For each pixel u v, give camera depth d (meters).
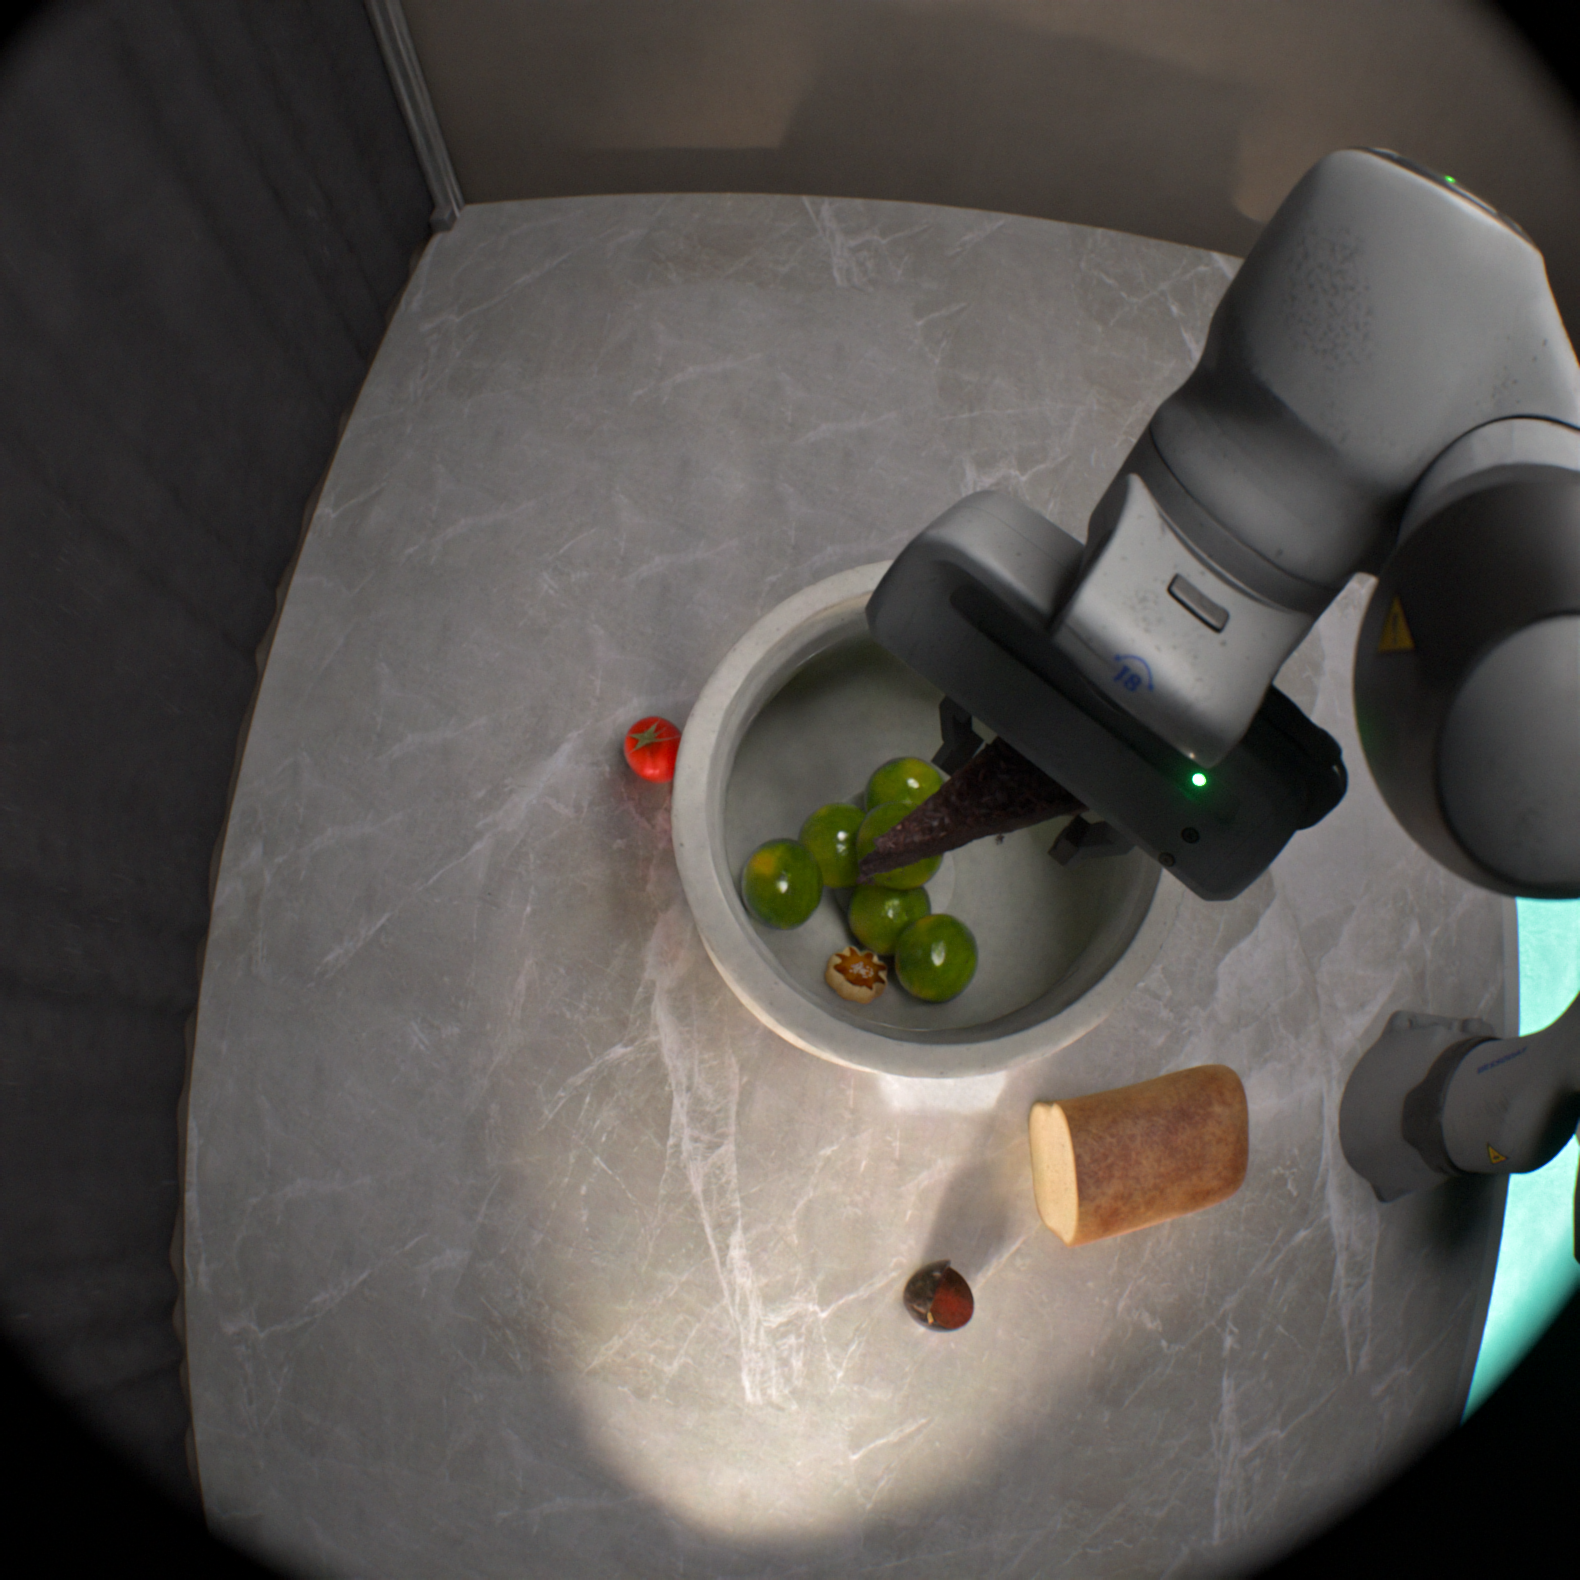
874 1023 0.473
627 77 1.002
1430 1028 0.575
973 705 0.363
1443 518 0.143
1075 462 0.864
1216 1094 0.531
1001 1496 0.506
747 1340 0.579
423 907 0.718
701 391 0.907
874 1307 0.587
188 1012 0.673
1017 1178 0.623
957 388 0.901
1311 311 0.191
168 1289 0.555
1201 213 1.087
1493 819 0.135
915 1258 0.602
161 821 0.653
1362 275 0.175
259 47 0.577
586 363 0.928
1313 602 0.242
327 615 0.825
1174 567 0.244
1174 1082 0.550
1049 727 0.345
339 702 0.790
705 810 0.488
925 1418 0.544
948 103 1.002
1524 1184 1.167
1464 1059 0.496
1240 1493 0.474
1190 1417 0.519
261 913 0.715
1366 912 0.683
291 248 0.733
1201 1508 0.473
